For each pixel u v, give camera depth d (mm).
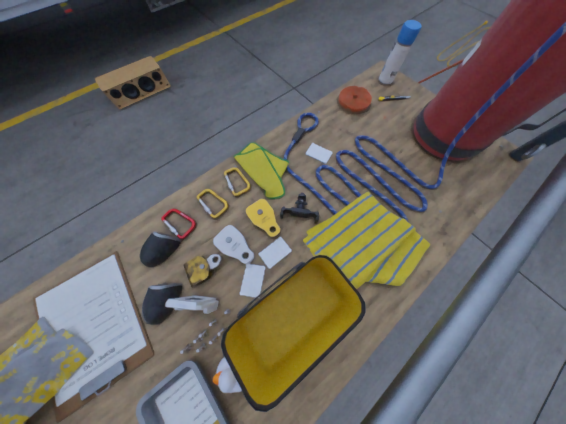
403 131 754
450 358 268
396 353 1204
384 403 260
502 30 445
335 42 2377
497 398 1130
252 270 549
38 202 1546
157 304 478
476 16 2634
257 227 603
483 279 314
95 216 1509
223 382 402
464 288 323
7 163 1676
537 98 466
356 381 1150
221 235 563
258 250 577
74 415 435
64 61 2180
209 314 513
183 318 509
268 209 595
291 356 458
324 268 511
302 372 347
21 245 1419
